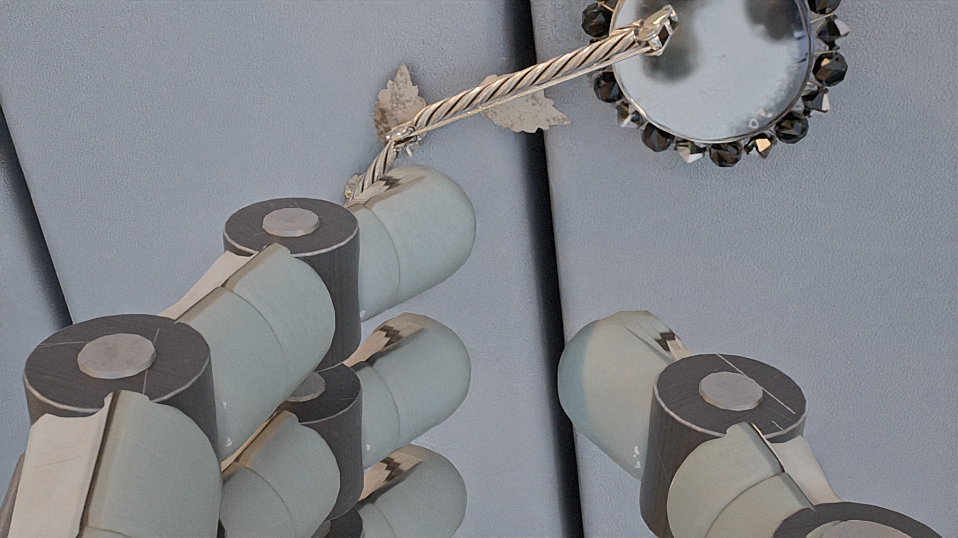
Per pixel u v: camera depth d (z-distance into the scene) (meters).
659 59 0.195
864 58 0.199
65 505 0.081
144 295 0.254
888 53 0.198
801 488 0.116
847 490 0.245
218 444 0.101
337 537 0.136
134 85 0.229
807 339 0.229
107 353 0.095
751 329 0.230
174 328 0.100
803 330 0.228
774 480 0.113
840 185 0.212
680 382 0.129
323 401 0.126
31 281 0.260
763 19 0.186
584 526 0.266
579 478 0.260
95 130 0.236
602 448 0.138
